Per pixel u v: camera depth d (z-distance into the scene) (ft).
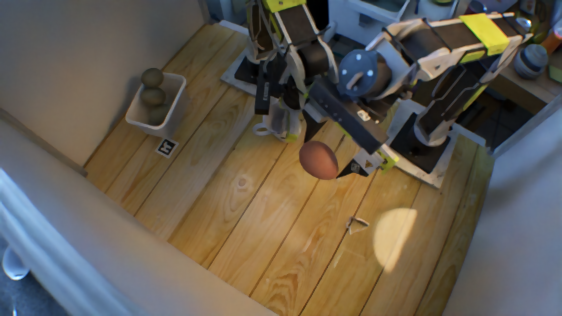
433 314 2.302
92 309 0.451
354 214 2.675
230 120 3.078
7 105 1.867
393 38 1.219
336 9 4.141
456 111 2.070
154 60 3.210
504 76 3.261
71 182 1.864
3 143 1.199
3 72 1.732
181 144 2.992
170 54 3.397
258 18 2.338
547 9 3.808
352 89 1.295
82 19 2.146
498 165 2.699
